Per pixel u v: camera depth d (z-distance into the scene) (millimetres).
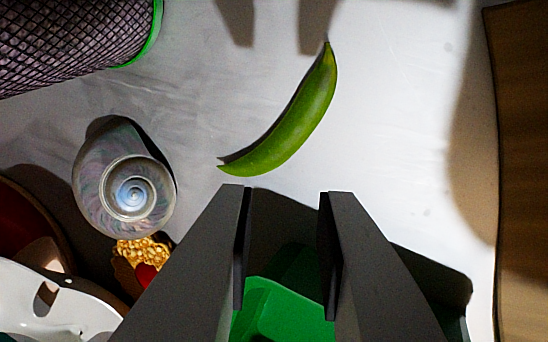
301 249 212
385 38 168
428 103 167
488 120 154
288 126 195
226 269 78
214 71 212
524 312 161
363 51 174
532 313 160
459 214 174
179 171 247
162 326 65
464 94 157
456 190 172
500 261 159
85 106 268
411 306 65
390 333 60
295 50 188
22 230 309
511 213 151
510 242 154
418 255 191
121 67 242
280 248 219
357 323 64
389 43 168
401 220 190
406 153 179
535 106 134
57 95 277
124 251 280
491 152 157
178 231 265
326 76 178
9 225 309
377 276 74
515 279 158
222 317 71
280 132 198
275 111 203
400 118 176
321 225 104
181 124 234
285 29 187
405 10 160
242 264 87
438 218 180
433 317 61
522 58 131
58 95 277
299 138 195
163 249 263
